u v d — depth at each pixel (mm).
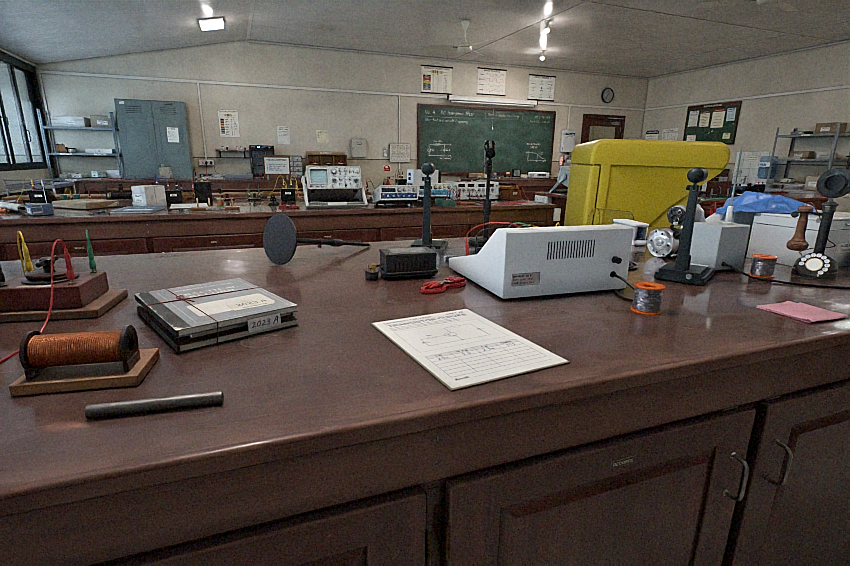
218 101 7690
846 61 7207
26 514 468
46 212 2452
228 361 727
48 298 897
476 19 6362
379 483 612
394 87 8641
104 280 1012
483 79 9212
